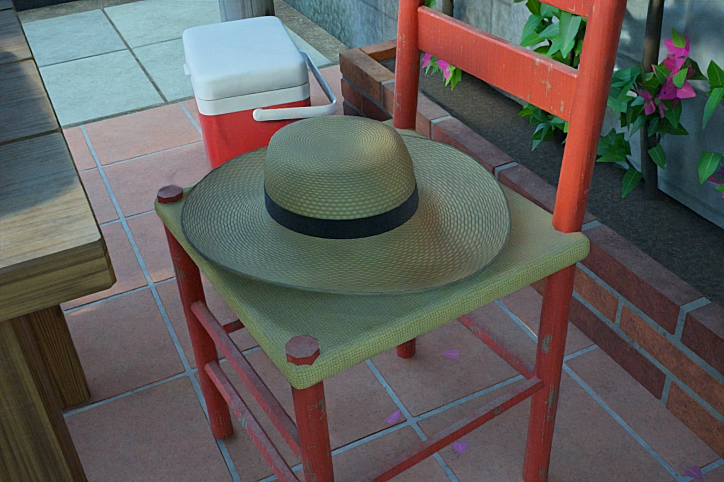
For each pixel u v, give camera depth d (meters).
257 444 1.098
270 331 0.837
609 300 1.378
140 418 1.375
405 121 1.197
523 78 0.967
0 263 0.451
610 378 1.387
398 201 0.919
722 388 1.183
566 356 1.442
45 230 0.477
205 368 1.232
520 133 1.784
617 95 1.357
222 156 1.839
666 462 1.235
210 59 1.821
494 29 1.925
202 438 1.329
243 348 1.509
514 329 1.508
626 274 1.315
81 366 1.433
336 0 2.758
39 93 0.652
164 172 2.103
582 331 1.483
